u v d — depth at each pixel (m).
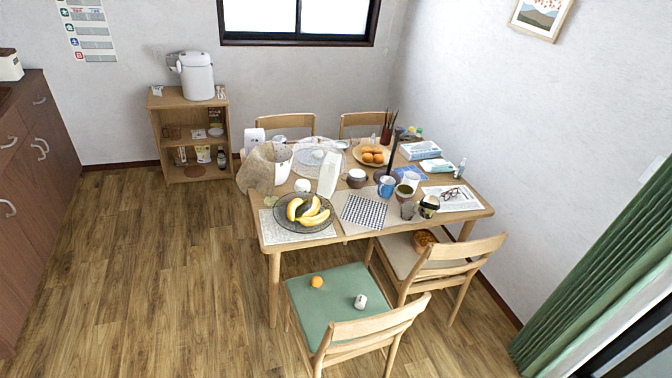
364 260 2.330
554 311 1.599
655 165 1.296
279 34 2.675
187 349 1.758
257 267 2.201
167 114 2.668
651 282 1.275
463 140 2.287
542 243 1.807
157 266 2.135
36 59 2.223
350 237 1.523
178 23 2.331
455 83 2.298
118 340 1.761
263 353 1.779
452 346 1.907
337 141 2.115
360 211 1.649
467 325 2.018
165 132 2.658
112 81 2.432
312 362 1.373
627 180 1.398
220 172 2.833
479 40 2.056
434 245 1.412
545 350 1.632
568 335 1.529
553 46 1.628
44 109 2.197
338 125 3.228
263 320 1.921
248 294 2.041
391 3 2.670
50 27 2.142
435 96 2.516
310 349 1.378
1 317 1.554
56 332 1.763
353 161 1.990
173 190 2.703
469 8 2.103
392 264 1.763
